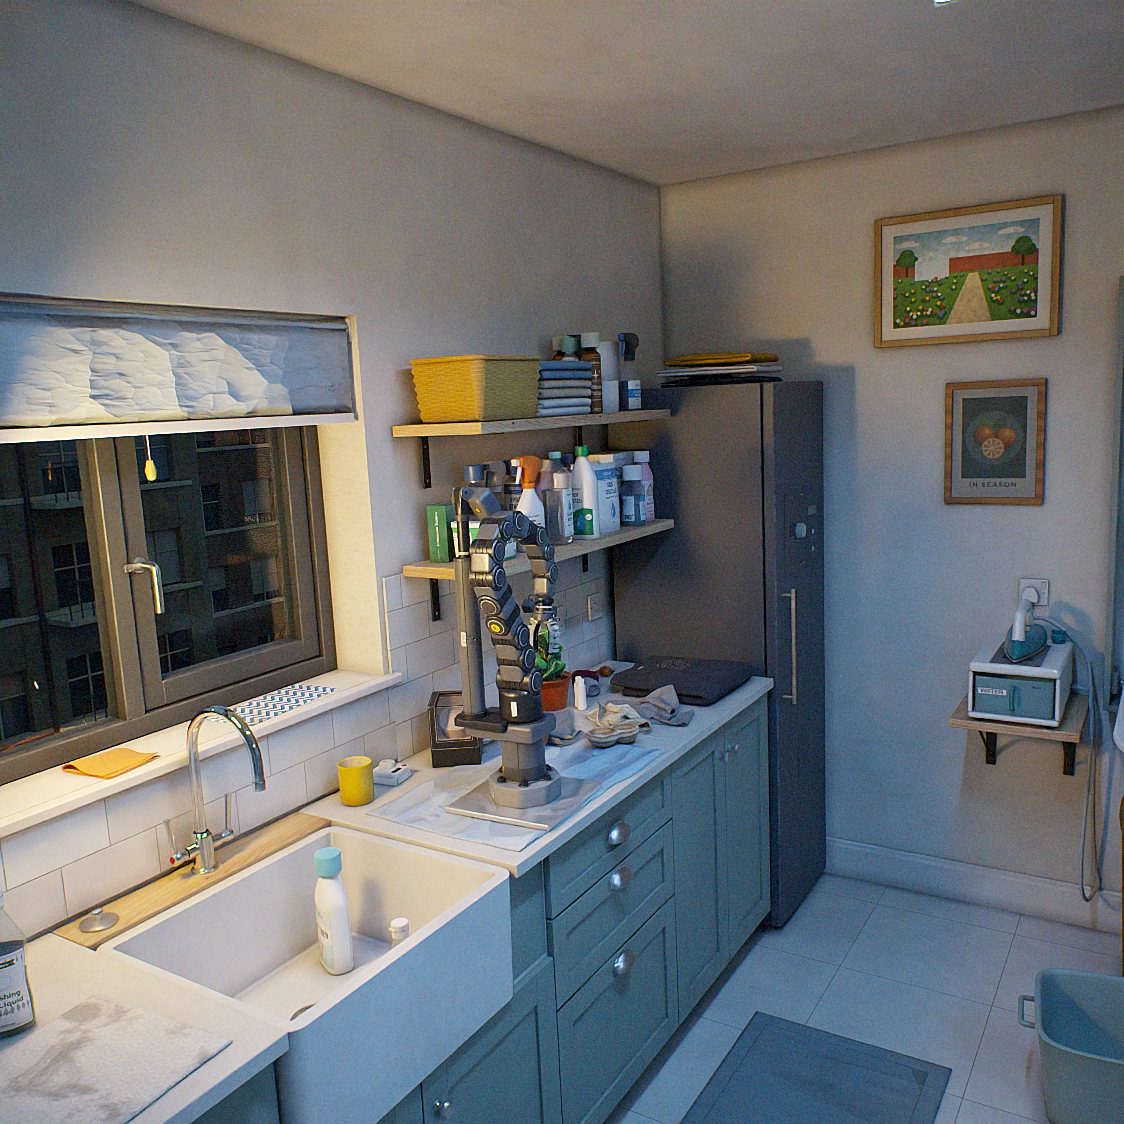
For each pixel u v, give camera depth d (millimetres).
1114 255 3007
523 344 3026
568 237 3215
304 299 2275
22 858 1761
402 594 2590
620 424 3389
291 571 2529
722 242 3649
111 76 1851
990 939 3292
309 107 2263
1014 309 3157
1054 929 3333
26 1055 1453
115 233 1871
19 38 1705
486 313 2861
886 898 3590
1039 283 3109
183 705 2235
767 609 3211
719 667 3164
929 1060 2717
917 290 3301
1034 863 3409
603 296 3421
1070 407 3133
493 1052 2001
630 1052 2520
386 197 2489
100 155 1839
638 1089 2659
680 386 3343
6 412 1732
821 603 3588
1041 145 3063
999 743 3408
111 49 1849
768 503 3153
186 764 2021
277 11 1953
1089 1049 2647
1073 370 3113
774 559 3172
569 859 2222
